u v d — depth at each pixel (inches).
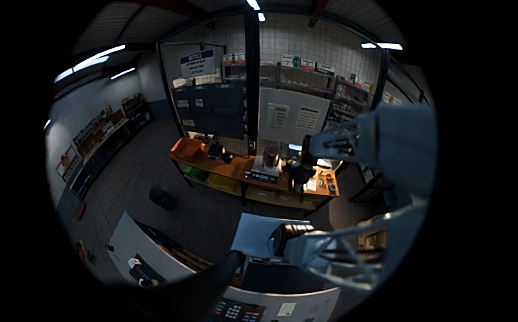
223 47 82.85
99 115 78.03
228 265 5.74
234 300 11.14
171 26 60.24
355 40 34.22
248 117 44.78
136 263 12.16
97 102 67.25
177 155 54.93
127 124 127.05
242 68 98.08
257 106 40.47
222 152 55.78
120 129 114.69
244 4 43.37
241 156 55.91
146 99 166.81
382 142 2.20
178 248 38.70
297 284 5.67
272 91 34.38
